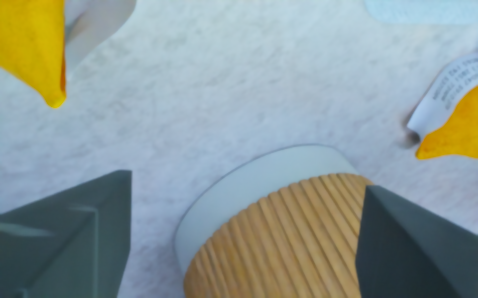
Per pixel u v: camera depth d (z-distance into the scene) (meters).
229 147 0.294
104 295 0.092
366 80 0.300
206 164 0.295
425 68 0.311
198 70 0.257
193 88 0.263
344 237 0.280
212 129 0.282
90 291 0.086
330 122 0.310
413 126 0.330
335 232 0.281
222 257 0.291
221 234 0.295
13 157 0.250
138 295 0.341
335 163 0.311
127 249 0.102
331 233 0.281
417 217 0.089
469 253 0.080
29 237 0.076
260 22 0.254
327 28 0.270
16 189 0.261
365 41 0.283
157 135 0.272
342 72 0.291
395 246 0.088
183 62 0.252
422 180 0.377
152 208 0.301
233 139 0.291
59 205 0.085
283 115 0.294
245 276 0.283
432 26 0.294
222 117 0.280
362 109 0.313
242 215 0.292
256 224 0.288
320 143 0.318
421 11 0.283
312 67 0.281
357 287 0.267
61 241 0.076
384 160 0.348
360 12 0.271
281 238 0.282
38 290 0.069
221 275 0.289
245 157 0.303
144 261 0.324
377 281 0.094
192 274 0.304
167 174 0.290
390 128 0.332
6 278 0.067
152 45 0.241
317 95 0.294
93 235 0.085
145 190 0.291
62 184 0.269
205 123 0.278
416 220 0.088
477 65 0.313
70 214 0.083
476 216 0.433
